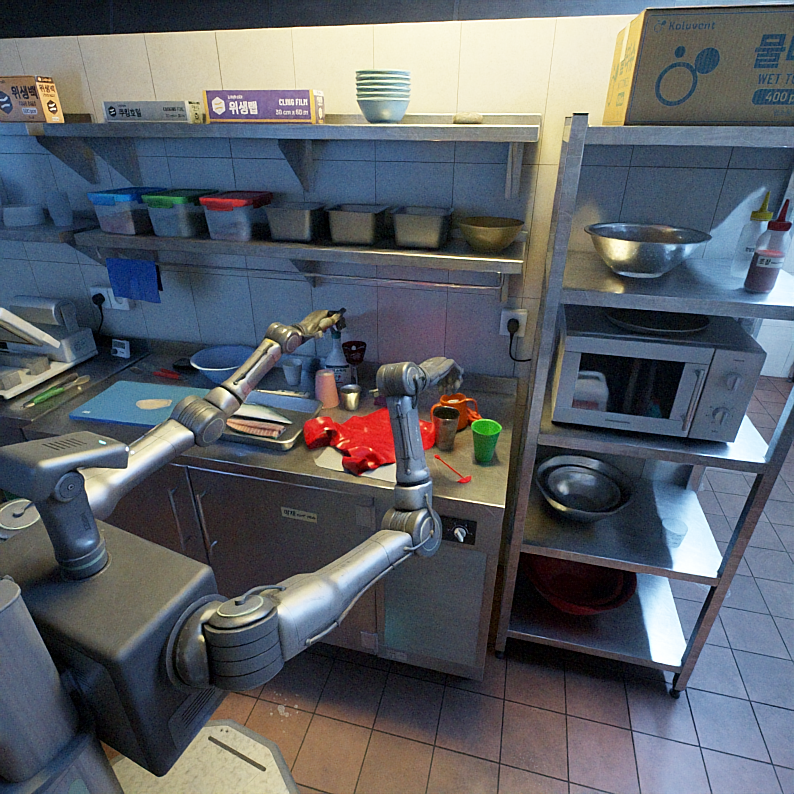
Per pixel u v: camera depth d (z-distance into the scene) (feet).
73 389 6.052
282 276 6.108
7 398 5.736
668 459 4.368
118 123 4.799
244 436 4.892
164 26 10.129
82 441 2.442
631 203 4.867
